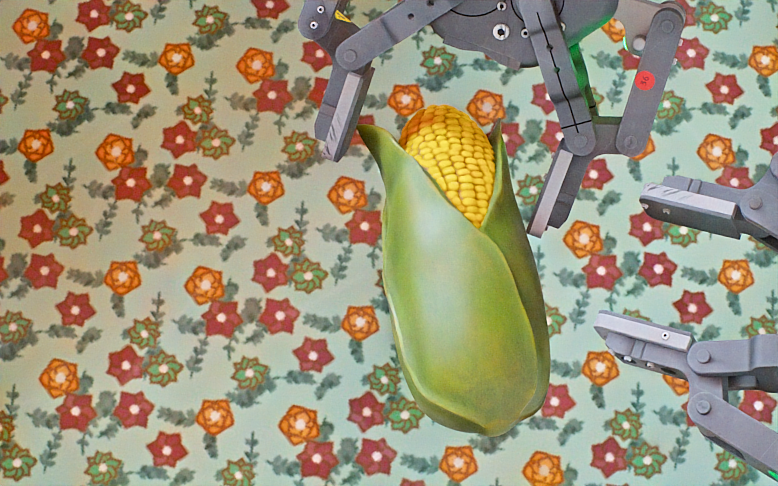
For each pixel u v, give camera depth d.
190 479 0.940
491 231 0.653
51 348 0.956
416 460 0.946
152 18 1.008
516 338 0.636
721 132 1.000
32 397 0.948
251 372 0.956
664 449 0.952
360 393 0.955
